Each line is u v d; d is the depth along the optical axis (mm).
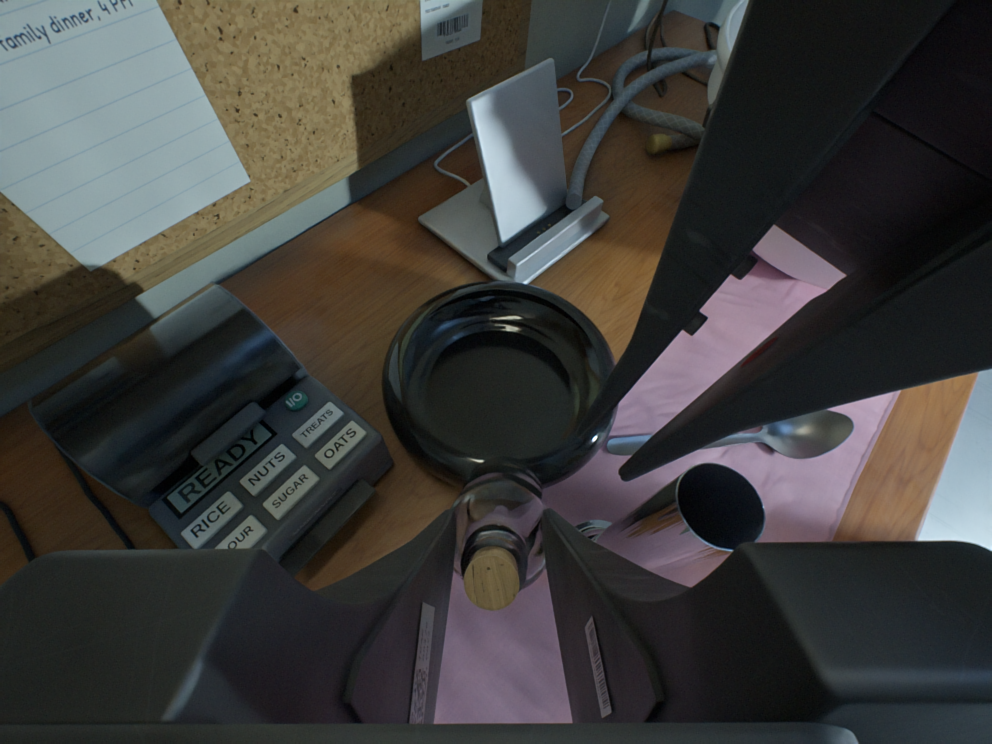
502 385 362
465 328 386
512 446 336
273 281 408
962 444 409
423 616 91
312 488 258
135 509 303
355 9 334
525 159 390
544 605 284
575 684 100
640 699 56
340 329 385
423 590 92
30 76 230
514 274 402
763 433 348
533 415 349
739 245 73
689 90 606
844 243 106
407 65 398
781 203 66
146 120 278
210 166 323
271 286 405
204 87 292
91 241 295
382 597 67
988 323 56
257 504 252
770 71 56
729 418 90
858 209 94
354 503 279
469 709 256
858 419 361
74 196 274
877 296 65
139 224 311
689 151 536
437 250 437
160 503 250
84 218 285
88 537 293
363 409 348
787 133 59
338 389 356
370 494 282
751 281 432
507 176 384
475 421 345
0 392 326
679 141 520
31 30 221
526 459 286
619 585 74
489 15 434
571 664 103
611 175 507
